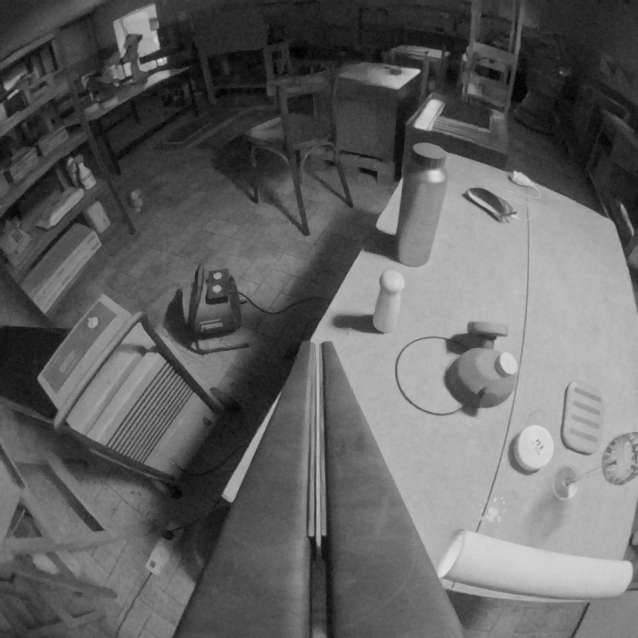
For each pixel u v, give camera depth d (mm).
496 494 441
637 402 480
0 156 5182
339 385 102
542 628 629
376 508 63
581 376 540
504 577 311
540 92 2535
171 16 5018
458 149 1646
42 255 1732
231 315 1319
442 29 3744
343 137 2015
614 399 497
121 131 3488
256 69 3829
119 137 3341
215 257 1823
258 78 3193
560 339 593
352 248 1800
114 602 789
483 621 734
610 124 1532
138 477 1144
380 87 1610
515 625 683
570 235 781
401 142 2064
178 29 3635
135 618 760
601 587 241
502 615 731
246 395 1354
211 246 1879
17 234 1214
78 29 5002
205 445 1233
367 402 554
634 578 584
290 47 4748
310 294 1634
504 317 634
